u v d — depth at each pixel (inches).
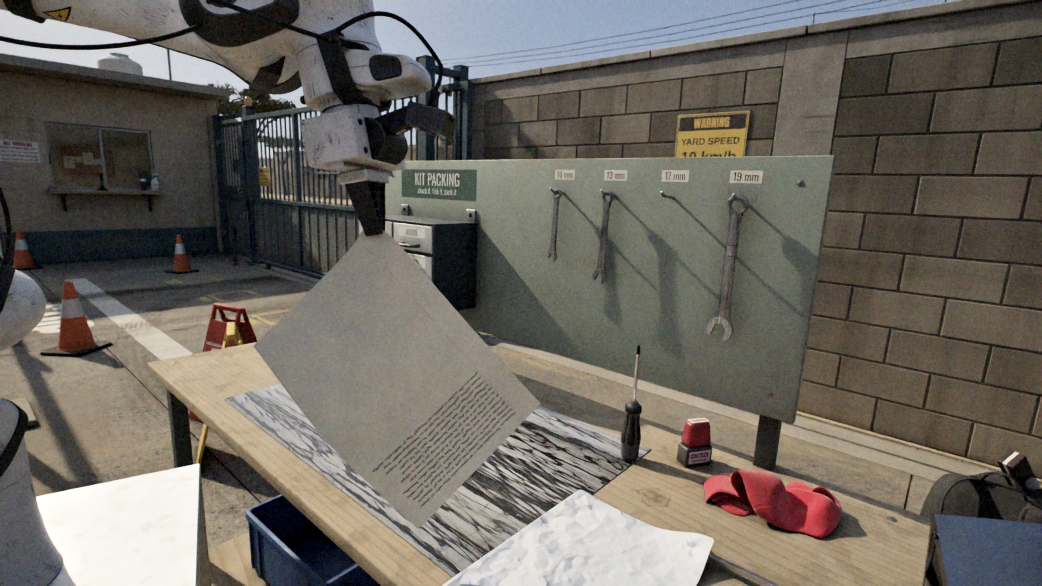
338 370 22.68
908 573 25.12
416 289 22.51
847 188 109.08
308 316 22.82
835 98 108.44
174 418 49.94
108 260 295.90
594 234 40.14
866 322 109.85
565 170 41.19
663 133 134.51
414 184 54.24
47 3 19.60
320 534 58.04
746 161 32.04
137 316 180.85
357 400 22.77
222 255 331.70
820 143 111.28
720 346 34.60
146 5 22.04
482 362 23.94
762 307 32.49
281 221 268.54
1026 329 93.48
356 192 21.09
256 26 18.92
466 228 47.69
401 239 48.04
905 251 103.87
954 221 98.29
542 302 44.54
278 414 39.51
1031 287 92.43
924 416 105.17
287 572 47.27
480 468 32.98
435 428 23.71
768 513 28.14
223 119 313.89
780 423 33.94
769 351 32.54
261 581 51.53
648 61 134.80
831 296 113.58
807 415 118.97
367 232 21.86
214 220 335.95
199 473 34.51
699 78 126.67
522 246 45.27
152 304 198.69
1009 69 90.79
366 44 20.15
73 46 17.20
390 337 22.57
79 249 286.89
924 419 105.23
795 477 33.43
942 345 101.80
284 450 34.37
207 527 73.19
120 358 139.08
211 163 328.71
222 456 92.02
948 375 101.76
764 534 27.63
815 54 109.84
